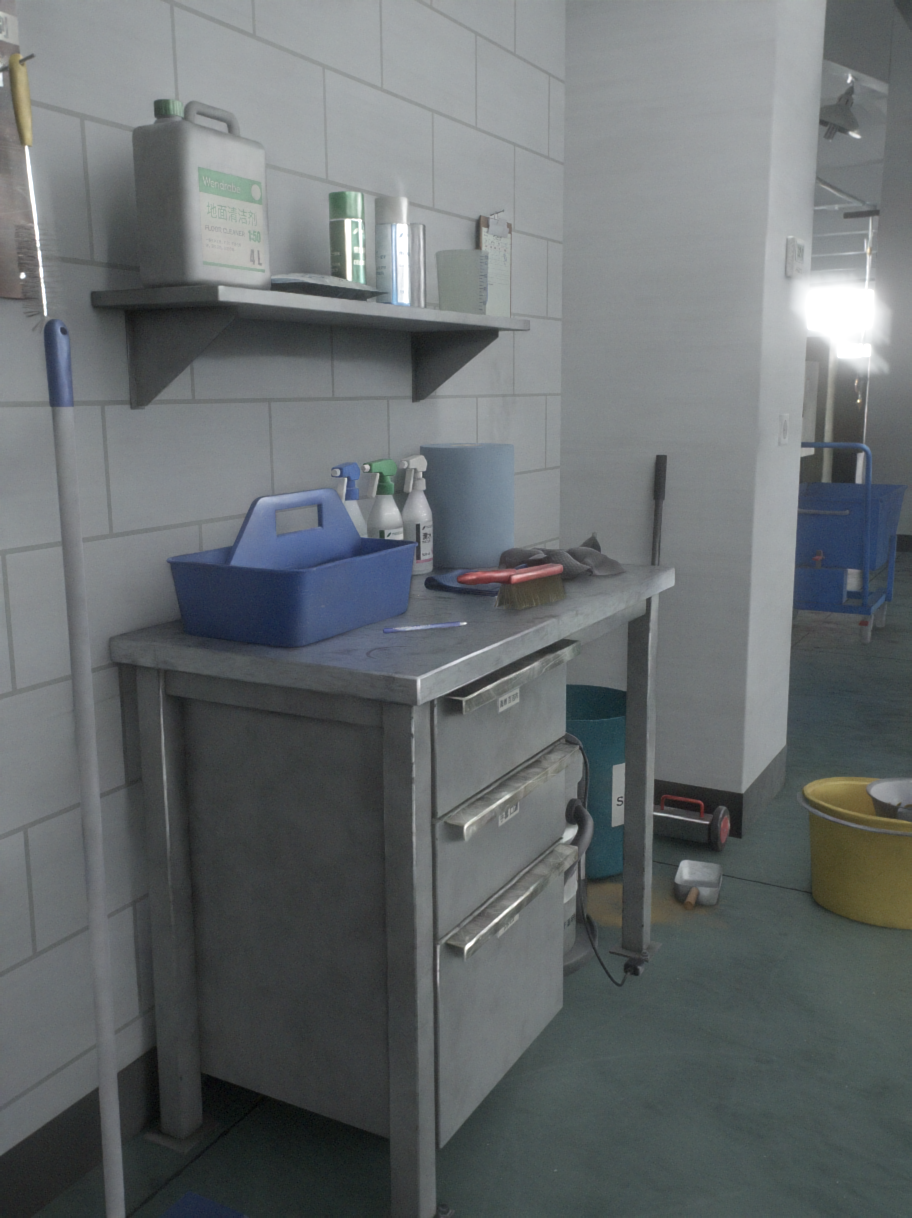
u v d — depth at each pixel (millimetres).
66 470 1357
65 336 1333
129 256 1750
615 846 2889
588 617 1998
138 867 1879
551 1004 2052
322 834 1716
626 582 2213
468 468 2356
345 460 2297
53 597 1676
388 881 1608
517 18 2776
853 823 2616
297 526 2176
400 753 1561
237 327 1979
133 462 1791
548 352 3094
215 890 1841
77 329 1673
